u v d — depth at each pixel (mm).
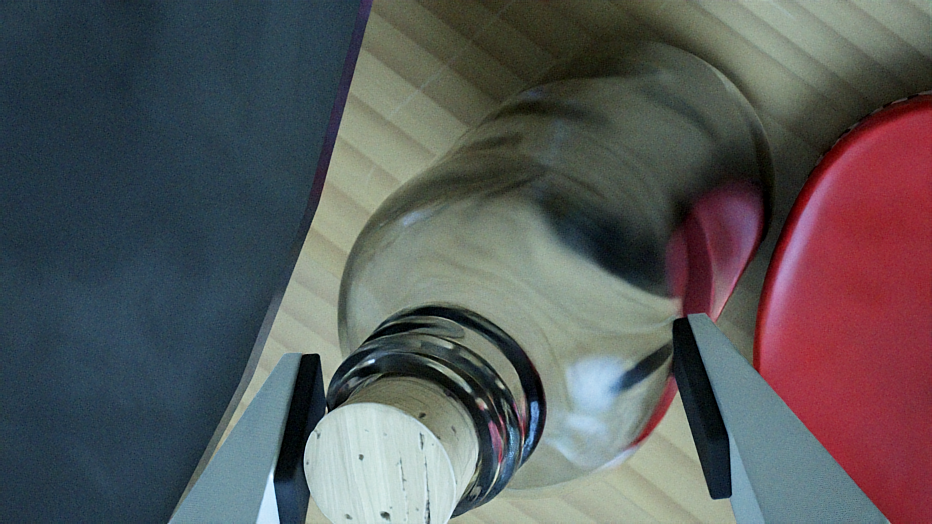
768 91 244
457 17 260
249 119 198
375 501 165
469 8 258
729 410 162
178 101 201
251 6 195
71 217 213
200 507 155
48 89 213
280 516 163
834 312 242
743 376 170
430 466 162
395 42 264
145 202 207
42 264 217
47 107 213
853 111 240
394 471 164
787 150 245
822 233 240
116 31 204
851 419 244
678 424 262
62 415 220
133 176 206
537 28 255
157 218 207
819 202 238
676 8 246
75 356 217
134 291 211
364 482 165
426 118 266
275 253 202
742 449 153
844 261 239
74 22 208
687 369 176
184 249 206
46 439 222
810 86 242
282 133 197
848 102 240
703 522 265
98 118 208
